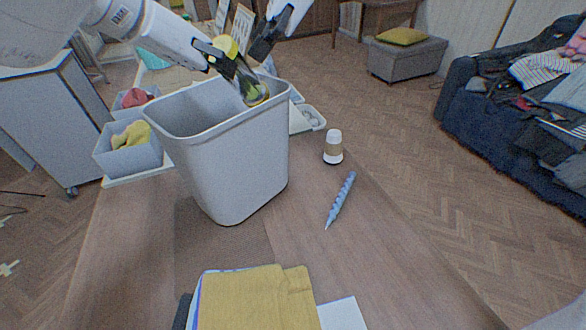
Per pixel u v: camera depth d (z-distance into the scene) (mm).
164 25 308
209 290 469
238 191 550
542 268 1205
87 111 1547
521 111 1495
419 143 2001
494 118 1602
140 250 594
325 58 3652
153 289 521
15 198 1842
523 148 1415
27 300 1263
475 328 431
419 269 514
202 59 366
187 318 459
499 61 1738
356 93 2737
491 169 1729
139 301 505
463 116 1805
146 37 307
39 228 1611
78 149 1641
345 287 498
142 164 798
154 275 545
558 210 1443
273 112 518
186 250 582
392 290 487
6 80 1298
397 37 2541
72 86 1482
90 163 1726
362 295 484
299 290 487
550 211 1442
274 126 541
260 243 582
